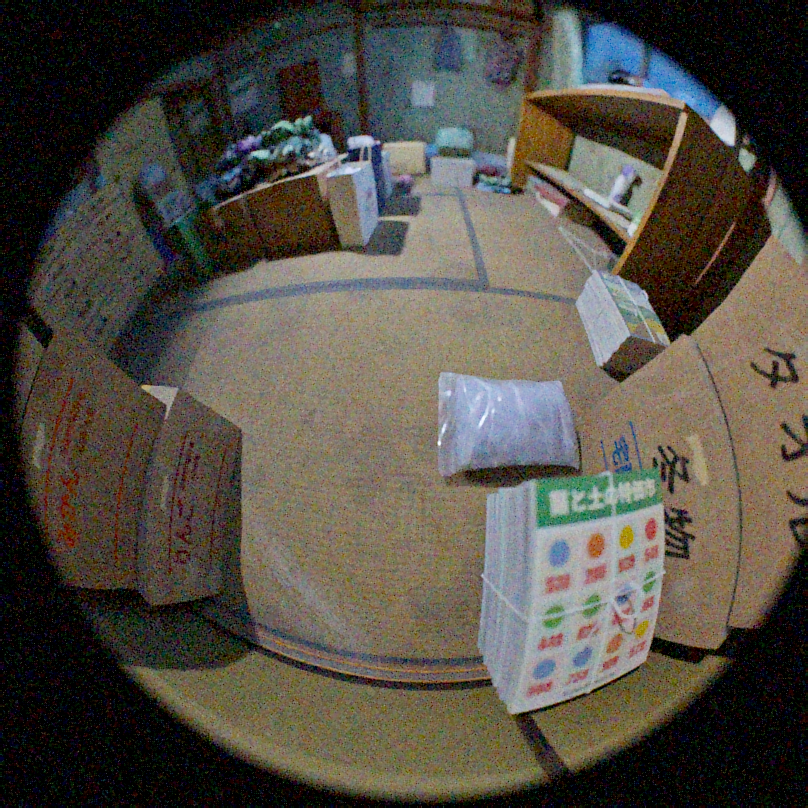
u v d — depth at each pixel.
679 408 0.197
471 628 0.271
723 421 0.130
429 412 0.462
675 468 0.191
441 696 0.171
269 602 0.272
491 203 1.021
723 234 0.233
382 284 0.646
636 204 0.651
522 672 0.111
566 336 0.562
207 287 0.725
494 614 0.231
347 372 0.505
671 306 0.579
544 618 0.142
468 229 0.831
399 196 1.050
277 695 0.103
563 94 0.371
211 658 0.108
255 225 0.668
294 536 0.343
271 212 0.627
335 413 0.460
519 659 0.127
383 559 0.335
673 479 0.191
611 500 0.195
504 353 0.530
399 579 0.318
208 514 0.297
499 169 1.061
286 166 0.538
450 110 1.381
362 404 0.469
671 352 0.211
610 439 0.343
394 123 1.534
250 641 0.214
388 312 0.590
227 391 0.481
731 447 0.114
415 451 0.426
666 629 0.091
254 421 0.447
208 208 0.587
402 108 1.367
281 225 0.685
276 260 0.758
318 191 0.591
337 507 0.375
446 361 0.518
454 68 0.889
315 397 0.476
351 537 0.351
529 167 1.164
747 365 0.095
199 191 1.494
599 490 0.202
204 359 0.532
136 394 0.179
